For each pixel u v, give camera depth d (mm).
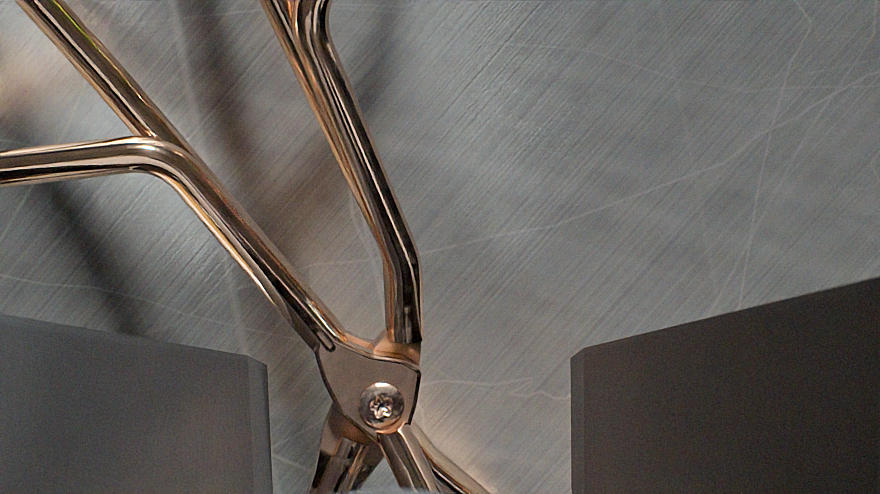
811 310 99
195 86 162
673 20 168
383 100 165
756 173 174
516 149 169
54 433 109
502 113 167
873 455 92
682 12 167
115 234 164
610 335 176
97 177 163
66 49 152
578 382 154
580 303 175
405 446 155
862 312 93
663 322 177
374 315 171
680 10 167
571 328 175
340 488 157
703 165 173
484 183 169
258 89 163
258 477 154
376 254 170
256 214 166
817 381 99
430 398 175
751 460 110
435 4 163
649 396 130
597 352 144
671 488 127
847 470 96
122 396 120
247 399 148
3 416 101
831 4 170
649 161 171
